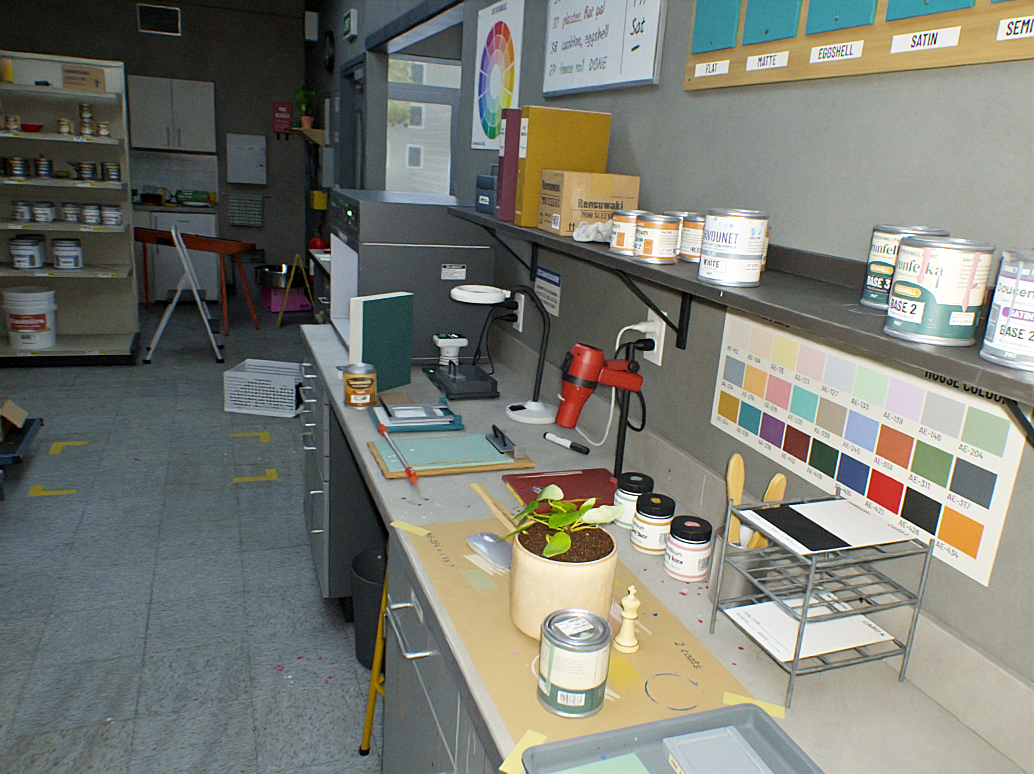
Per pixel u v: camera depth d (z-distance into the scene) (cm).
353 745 216.7
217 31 760.2
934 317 79.9
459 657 108.4
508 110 189.5
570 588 107.3
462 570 130.8
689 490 160.1
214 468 390.5
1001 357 73.2
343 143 581.5
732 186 147.1
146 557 304.7
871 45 113.7
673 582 131.9
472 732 107.0
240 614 272.5
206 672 241.9
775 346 136.9
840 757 94.6
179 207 734.0
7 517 327.8
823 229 125.4
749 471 145.0
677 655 112.1
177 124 743.4
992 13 96.0
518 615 112.3
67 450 399.5
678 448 165.2
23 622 259.8
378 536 267.2
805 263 127.5
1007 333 72.5
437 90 721.4
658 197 171.6
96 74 505.1
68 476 370.1
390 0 415.6
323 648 257.4
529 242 242.7
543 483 164.2
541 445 190.5
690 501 159.9
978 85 99.4
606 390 197.5
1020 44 92.8
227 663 246.7
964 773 93.5
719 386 152.5
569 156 183.2
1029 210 93.7
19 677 234.0
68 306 569.6
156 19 740.0
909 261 81.1
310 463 291.9
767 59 134.8
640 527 140.0
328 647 258.1
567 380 154.7
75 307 571.4
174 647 252.6
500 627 115.7
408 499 156.0
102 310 577.9
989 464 99.4
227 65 770.9
